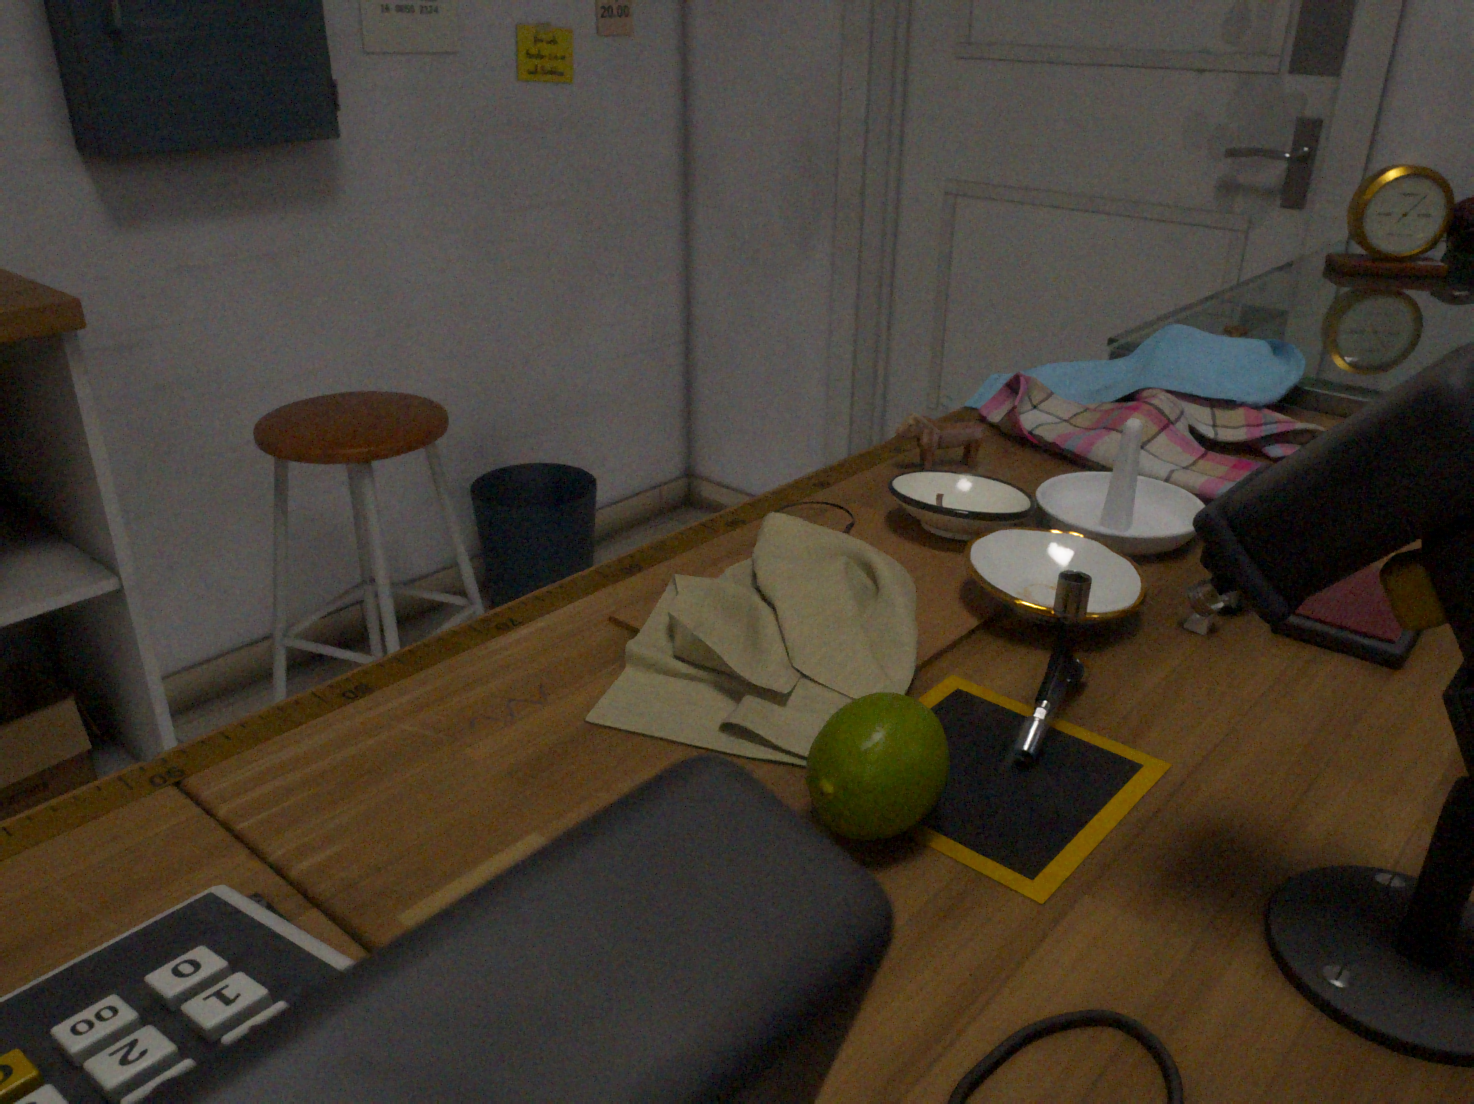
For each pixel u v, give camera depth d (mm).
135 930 412
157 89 1807
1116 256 2327
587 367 2798
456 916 121
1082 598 566
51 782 1772
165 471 2099
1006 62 2346
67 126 1821
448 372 2499
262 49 1908
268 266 2131
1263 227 2130
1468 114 1783
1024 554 734
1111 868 500
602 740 580
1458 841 412
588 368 2801
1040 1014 427
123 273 1947
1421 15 1782
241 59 1888
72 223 1867
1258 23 2028
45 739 1733
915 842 513
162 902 473
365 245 2265
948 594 719
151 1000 368
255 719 591
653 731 585
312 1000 111
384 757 564
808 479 898
